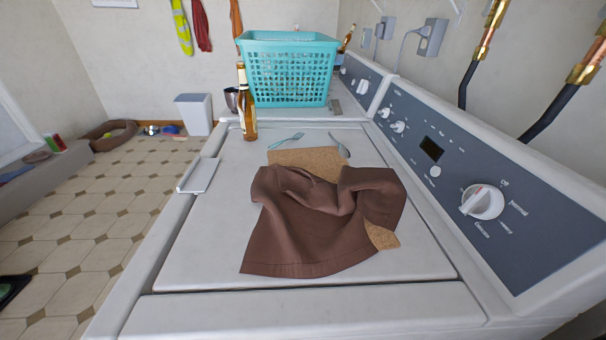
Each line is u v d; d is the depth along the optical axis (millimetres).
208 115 2622
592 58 353
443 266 369
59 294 1169
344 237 387
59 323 1062
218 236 405
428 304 320
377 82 870
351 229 397
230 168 582
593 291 274
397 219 448
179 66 2499
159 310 303
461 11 664
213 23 2294
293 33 1258
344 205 439
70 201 1728
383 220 442
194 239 398
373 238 408
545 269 290
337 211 437
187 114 2522
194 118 2557
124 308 304
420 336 324
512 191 345
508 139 391
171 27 2291
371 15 1395
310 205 466
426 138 546
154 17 2236
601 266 248
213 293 325
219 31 2336
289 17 2304
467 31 649
